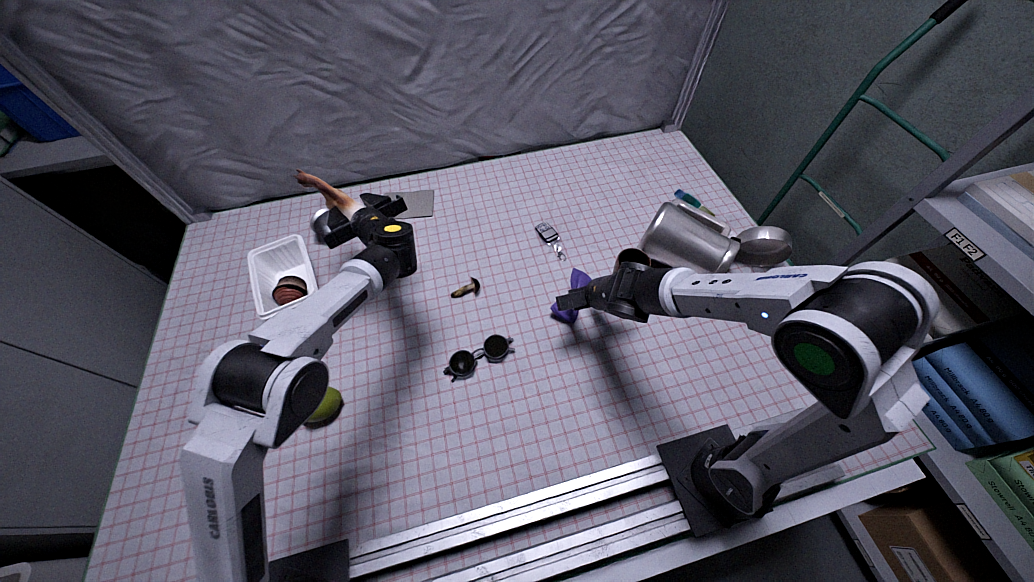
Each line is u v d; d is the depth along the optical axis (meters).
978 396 0.825
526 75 0.892
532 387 0.693
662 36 0.883
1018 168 0.837
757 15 1.587
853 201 1.374
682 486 0.561
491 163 1.036
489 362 0.721
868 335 0.236
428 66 0.811
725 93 1.864
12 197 1.030
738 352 0.723
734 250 0.728
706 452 0.552
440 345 0.742
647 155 1.043
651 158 1.036
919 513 1.013
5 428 0.906
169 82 0.711
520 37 0.816
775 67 1.561
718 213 0.921
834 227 1.468
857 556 1.209
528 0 0.762
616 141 1.079
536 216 0.926
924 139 0.968
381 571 0.548
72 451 1.038
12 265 0.996
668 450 0.588
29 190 1.524
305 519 0.585
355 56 0.755
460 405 0.678
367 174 0.997
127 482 0.617
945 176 0.744
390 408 0.677
